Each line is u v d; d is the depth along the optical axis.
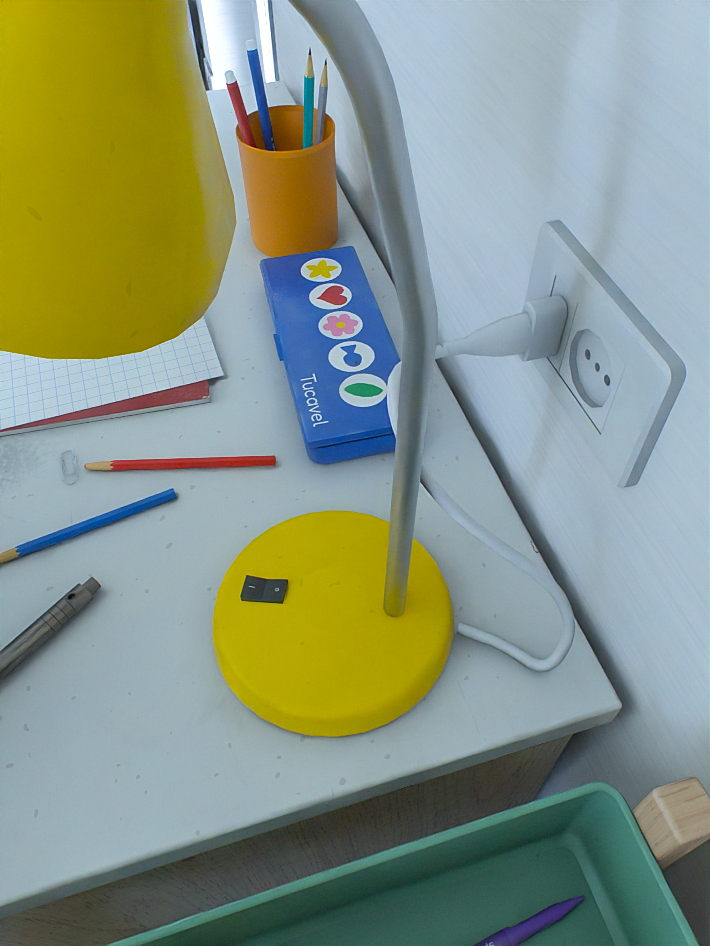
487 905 0.364
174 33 0.179
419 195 0.543
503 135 0.391
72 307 0.191
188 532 0.457
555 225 0.351
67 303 0.189
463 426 0.511
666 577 0.337
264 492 0.477
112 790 0.359
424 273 0.223
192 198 0.203
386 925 0.360
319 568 0.411
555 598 0.361
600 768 0.463
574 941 0.354
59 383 0.538
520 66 0.358
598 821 0.352
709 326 0.269
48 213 0.177
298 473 0.487
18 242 0.178
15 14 0.158
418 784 0.419
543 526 0.461
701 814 0.293
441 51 0.445
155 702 0.387
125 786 0.360
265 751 0.370
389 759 0.366
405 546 0.339
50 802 0.356
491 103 0.396
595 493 0.384
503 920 0.360
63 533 0.450
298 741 0.373
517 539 0.450
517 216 0.397
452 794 0.459
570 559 0.433
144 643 0.409
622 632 0.391
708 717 0.330
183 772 0.364
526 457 0.462
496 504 0.467
